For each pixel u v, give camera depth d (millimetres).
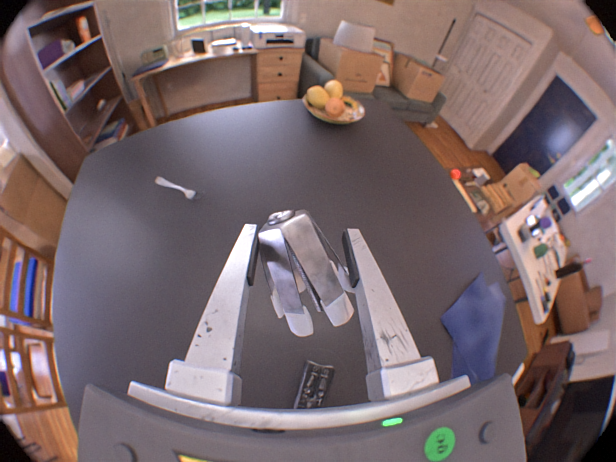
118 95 963
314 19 1424
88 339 238
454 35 1624
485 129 2046
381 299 75
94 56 565
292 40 1279
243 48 1192
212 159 501
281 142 560
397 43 1818
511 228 709
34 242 482
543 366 733
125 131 1145
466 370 315
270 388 286
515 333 367
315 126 619
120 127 1058
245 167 500
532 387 748
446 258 455
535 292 556
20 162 306
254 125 587
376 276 84
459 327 356
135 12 669
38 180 486
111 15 535
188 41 1144
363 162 566
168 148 506
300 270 107
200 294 346
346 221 463
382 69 1742
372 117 708
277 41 1249
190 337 305
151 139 519
